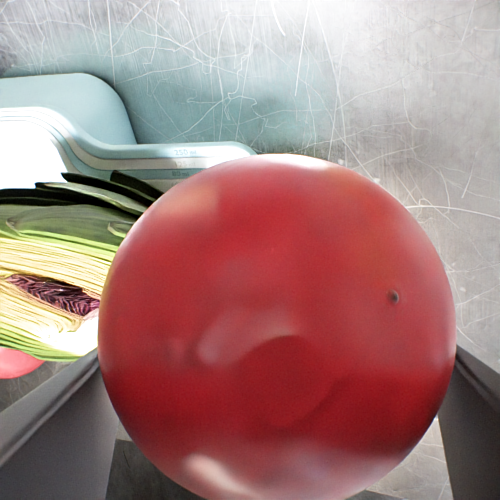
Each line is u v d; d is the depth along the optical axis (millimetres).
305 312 71
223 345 72
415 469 352
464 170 245
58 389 85
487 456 81
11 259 189
